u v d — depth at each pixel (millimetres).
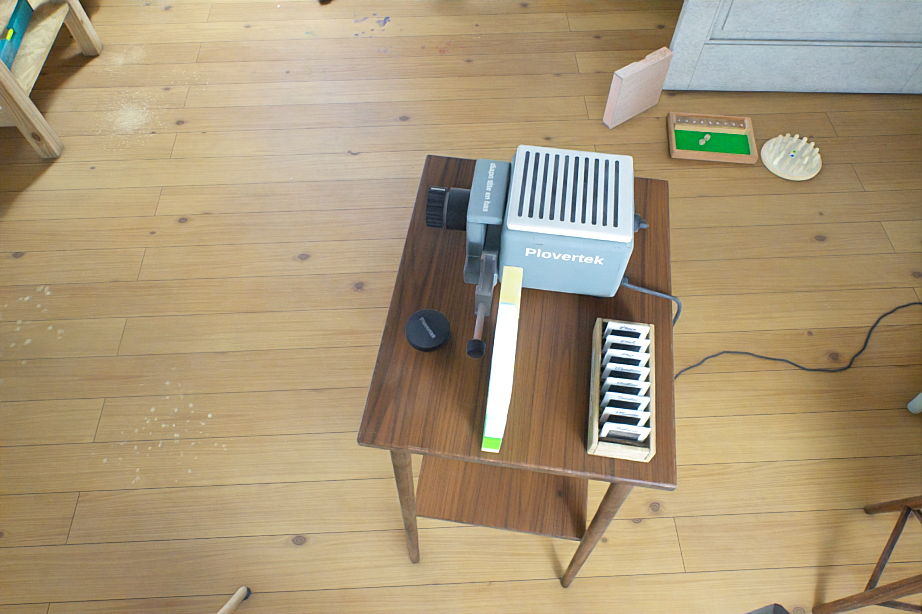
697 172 2112
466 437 758
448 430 762
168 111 2270
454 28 2518
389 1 2612
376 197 2057
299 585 1448
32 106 2019
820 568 1465
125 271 1906
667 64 2134
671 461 742
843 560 1474
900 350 1762
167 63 2408
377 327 1803
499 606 1425
